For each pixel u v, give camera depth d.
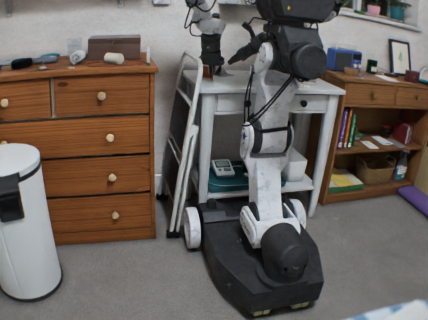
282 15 1.152
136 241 1.828
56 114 1.474
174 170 1.822
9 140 1.459
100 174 1.639
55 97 1.443
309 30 1.161
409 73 2.057
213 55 1.677
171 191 1.858
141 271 1.626
